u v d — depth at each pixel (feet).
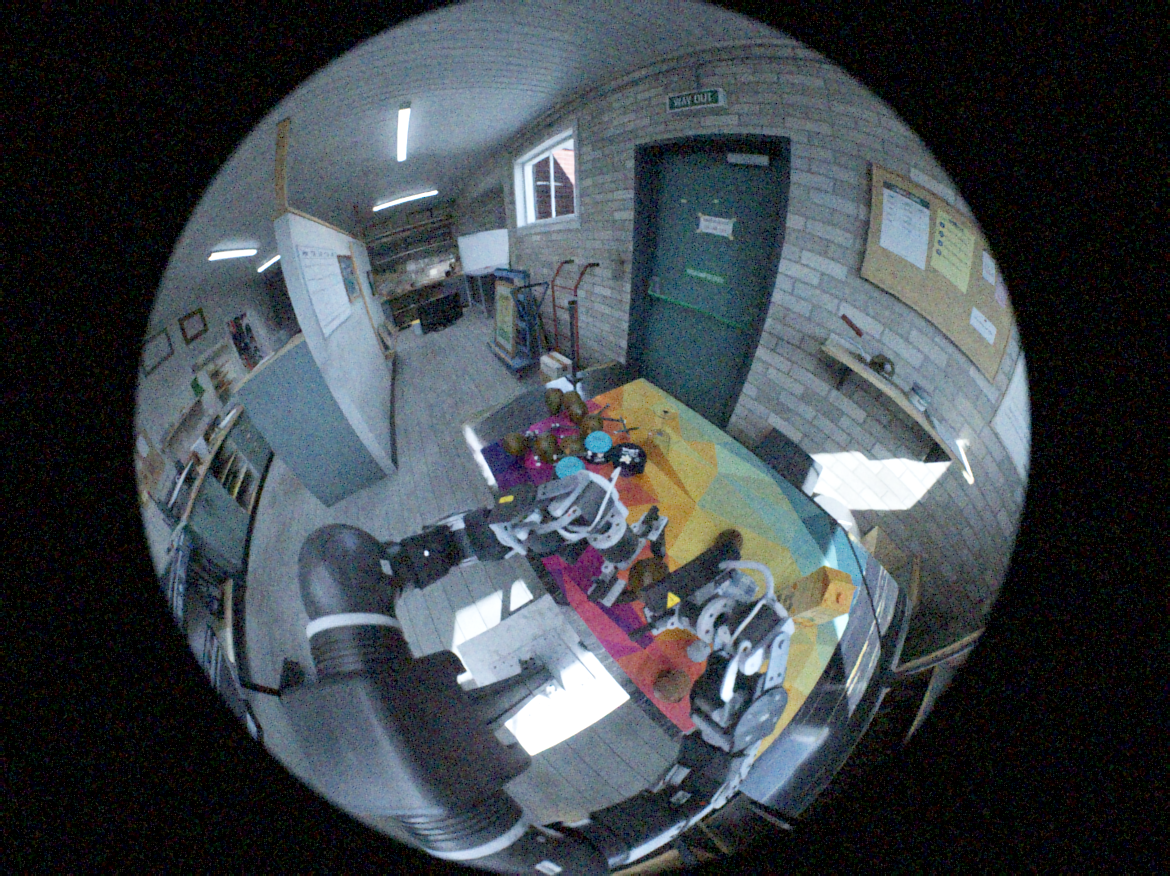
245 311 4.614
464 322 14.127
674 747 1.581
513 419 3.069
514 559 4.161
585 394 3.416
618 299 5.641
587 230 5.213
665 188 3.442
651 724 1.976
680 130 2.026
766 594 0.537
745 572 1.616
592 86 2.001
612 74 1.521
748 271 3.237
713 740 0.312
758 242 2.784
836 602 0.773
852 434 2.409
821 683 0.692
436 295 15.250
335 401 3.732
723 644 0.560
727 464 2.462
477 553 1.037
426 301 14.789
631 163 3.177
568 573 1.746
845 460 2.607
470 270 14.805
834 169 0.829
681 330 5.129
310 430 3.530
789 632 0.421
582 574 1.739
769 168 1.753
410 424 6.983
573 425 2.961
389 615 0.446
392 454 5.638
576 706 1.508
